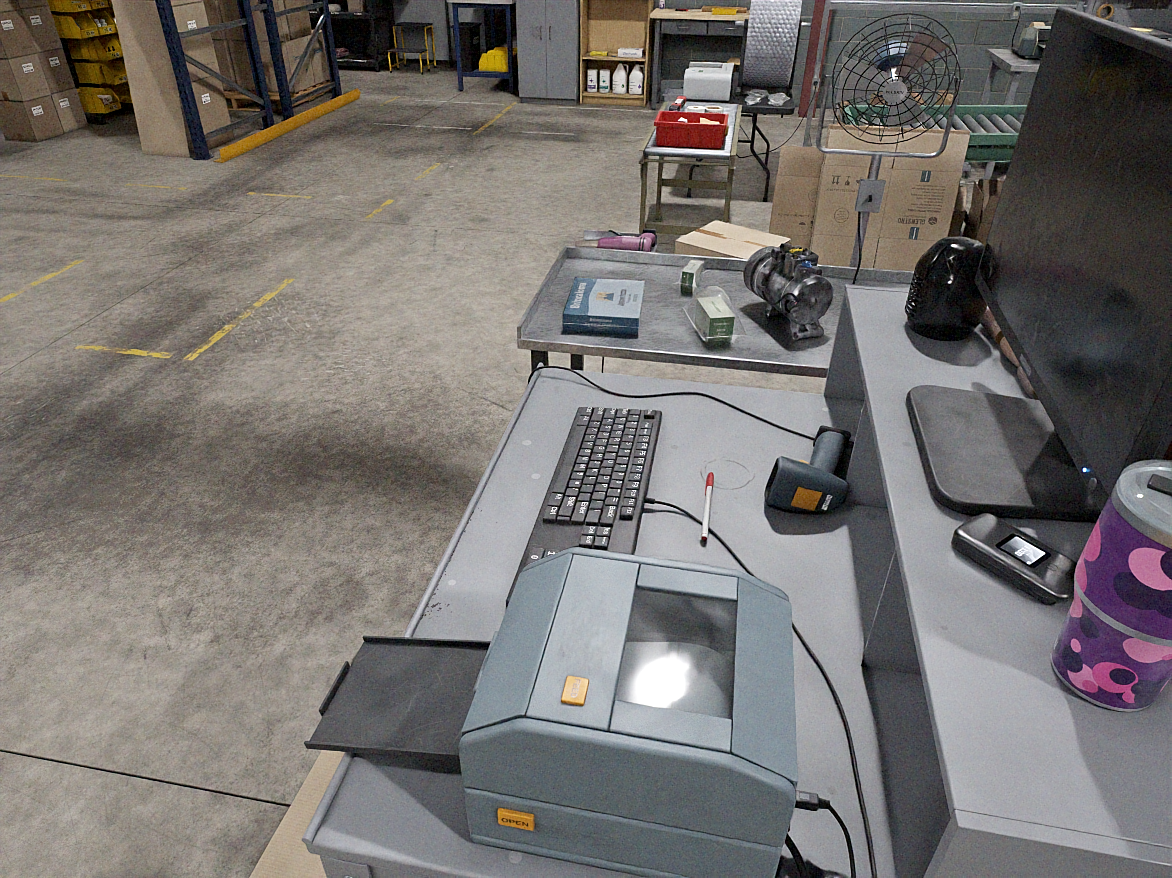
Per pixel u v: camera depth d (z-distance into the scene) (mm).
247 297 4161
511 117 7692
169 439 3060
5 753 1935
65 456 2964
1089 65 722
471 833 683
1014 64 5524
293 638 2237
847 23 7648
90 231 4971
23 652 2193
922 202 4318
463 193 5674
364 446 3027
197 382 3424
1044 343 749
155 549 2541
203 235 4927
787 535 1035
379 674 783
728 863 626
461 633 893
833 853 689
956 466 804
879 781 745
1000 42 7498
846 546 1017
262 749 1944
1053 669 611
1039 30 5633
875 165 2253
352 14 9376
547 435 1226
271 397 3323
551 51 7891
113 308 4039
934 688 596
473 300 4147
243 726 1998
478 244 4828
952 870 533
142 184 5799
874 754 769
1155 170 587
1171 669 554
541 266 4541
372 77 9391
